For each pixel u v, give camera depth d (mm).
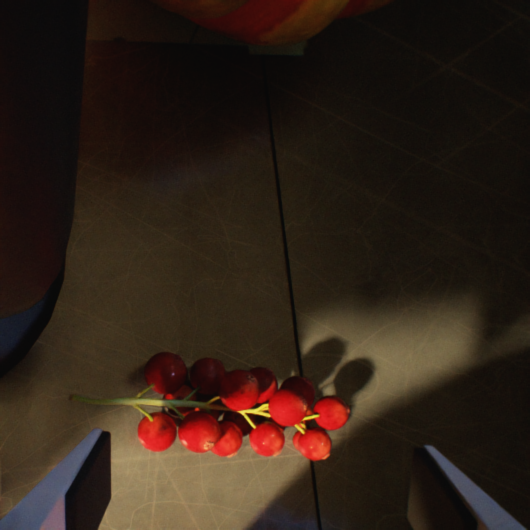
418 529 130
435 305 208
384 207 210
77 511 114
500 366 210
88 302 188
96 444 136
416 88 219
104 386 185
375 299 205
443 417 203
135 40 202
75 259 189
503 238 217
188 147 201
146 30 203
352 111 213
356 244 206
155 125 200
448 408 204
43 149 57
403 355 204
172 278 194
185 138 201
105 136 196
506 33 229
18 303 82
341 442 196
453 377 206
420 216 212
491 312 212
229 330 195
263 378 178
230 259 198
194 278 195
